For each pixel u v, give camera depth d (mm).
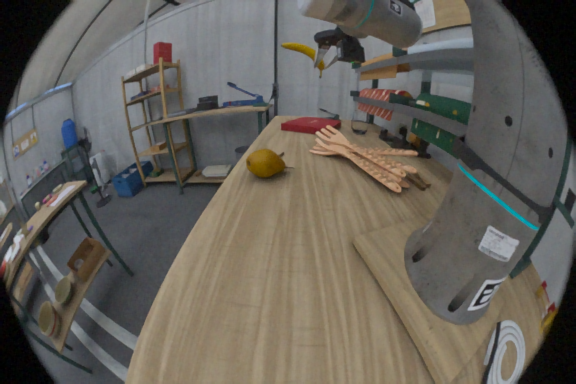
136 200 1832
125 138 2122
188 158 2335
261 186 348
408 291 142
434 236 143
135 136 2111
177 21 1190
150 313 130
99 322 569
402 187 355
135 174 1909
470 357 56
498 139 58
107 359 386
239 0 1119
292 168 419
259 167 338
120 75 1494
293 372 102
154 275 1024
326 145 491
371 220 263
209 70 1660
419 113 417
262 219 266
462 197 106
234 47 1503
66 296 357
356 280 178
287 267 196
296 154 500
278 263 201
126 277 951
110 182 2332
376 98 761
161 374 80
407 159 525
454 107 286
